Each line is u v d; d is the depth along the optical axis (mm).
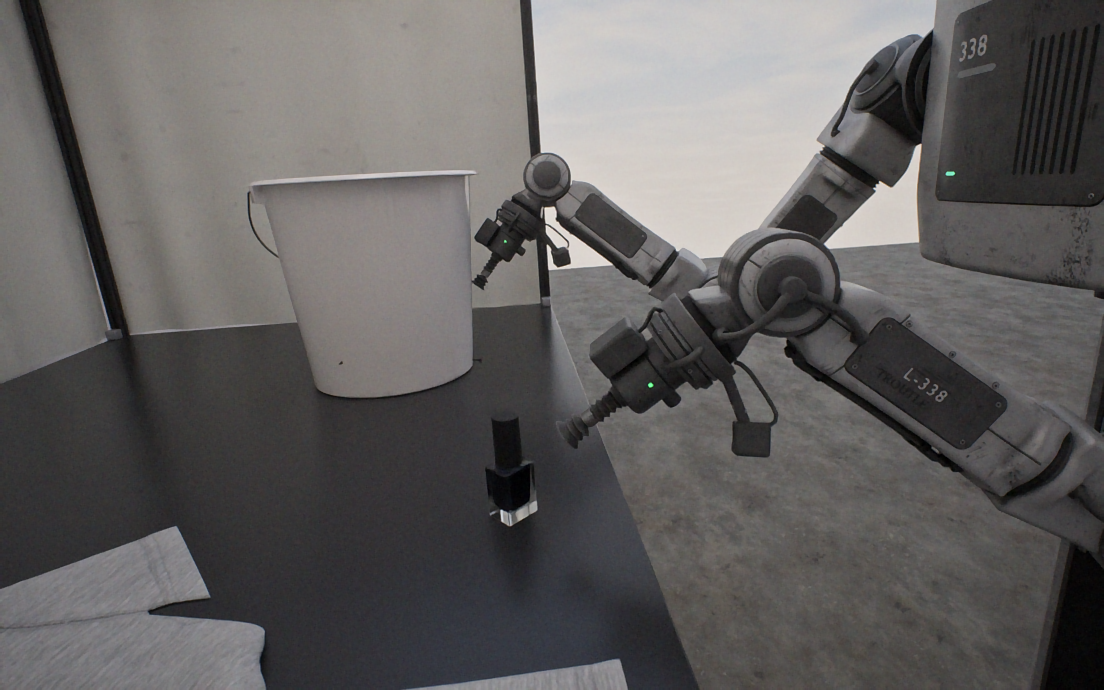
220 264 1151
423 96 1104
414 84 1096
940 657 1290
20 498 525
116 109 1057
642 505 1947
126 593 385
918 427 386
